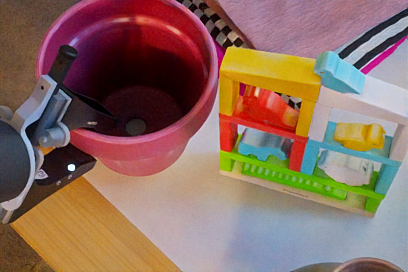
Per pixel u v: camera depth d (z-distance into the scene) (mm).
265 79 548
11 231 1459
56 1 1679
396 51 772
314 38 739
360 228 695
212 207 706
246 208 705
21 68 1609
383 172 619
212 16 765
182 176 720
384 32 752
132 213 705
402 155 585
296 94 553
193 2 779
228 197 710
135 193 713
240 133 737
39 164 535
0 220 578
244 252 688
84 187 717
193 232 697
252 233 695
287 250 688
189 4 785
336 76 519
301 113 575
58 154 620
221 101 597
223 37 765
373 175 662
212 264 684
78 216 705
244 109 611
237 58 558
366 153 599
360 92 527
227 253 688
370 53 742
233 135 658
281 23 753
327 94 540
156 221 702
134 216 704
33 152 536
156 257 688
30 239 697
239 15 753
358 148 595
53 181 600
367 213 693
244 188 714
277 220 700
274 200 708
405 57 769
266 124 610
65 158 619
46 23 1655
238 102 619
